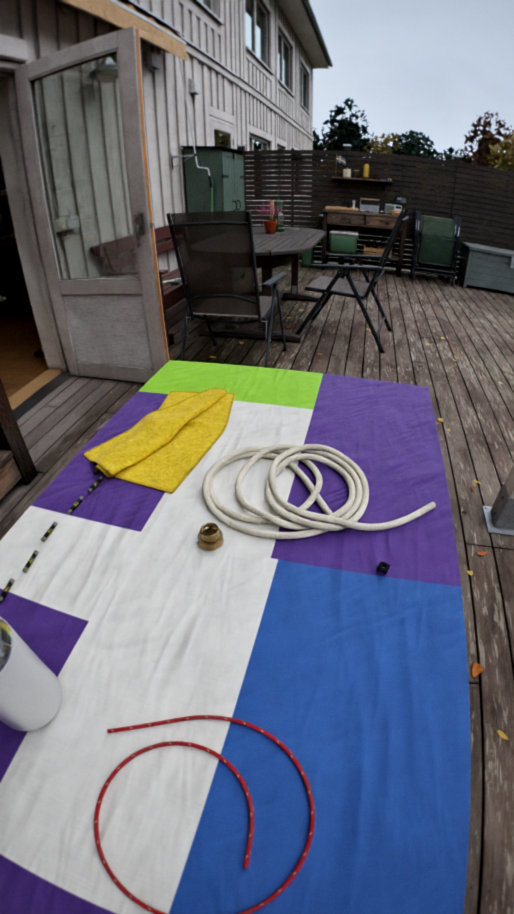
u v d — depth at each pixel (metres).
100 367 2.644
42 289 2.433
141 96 1.531
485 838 0.702
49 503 0.526
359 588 0.419
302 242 2.945
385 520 0.498
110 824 0.235
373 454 0.607
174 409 0.705
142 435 0.628
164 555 0.459
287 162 5.034
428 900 0.185
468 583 1.357
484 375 2.746
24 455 1.766
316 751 0.288
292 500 0.530
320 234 3.428
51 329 2.621
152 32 2.153
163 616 0.394
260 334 2.910
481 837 0.714
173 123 3.276
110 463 0.572
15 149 1.838
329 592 0.417
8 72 1.503
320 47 7.598
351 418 0.689
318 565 0.446
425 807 0.243
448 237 4.646
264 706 0.321
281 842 0.230
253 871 0.213
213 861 0.218
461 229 5.016
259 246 2.757
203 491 0.528
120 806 0.247
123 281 2.191
